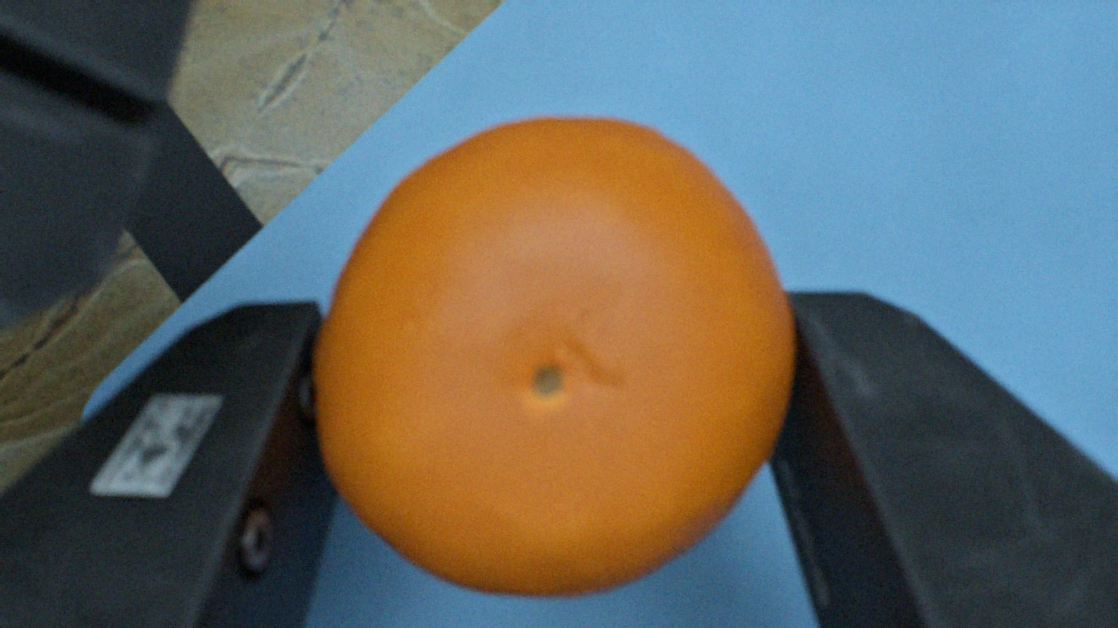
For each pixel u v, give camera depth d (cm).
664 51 20.9
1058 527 6.8
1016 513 6.9
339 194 19.6
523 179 7.7
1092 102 21.7
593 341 7.5
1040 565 6.5
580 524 7.5
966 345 20.3
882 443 7.6
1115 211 21.2
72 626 6.1
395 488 7.7
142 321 18.9
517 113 20.3
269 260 19.2
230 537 6.9
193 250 19.3
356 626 18.0
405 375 7.5
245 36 20.3
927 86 21.4
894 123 21.1
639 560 8.0
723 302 7.7
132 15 5.1
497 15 20.7
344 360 8.0
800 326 9.1
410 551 8.2
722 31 21.1
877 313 9.3
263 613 7.6
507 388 7.5
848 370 8.4
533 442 7.5
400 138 19.9
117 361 18.7
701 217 7.8
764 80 21.0
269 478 7.8
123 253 19.2
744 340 7.7
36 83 5.1
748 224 8.5
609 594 18.6
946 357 8.6
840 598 7.9
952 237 20.7
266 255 19.2
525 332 7.5
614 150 7.9
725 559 18.9
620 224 7.5
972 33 21.7
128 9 5.1
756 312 7.9
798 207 20.5
